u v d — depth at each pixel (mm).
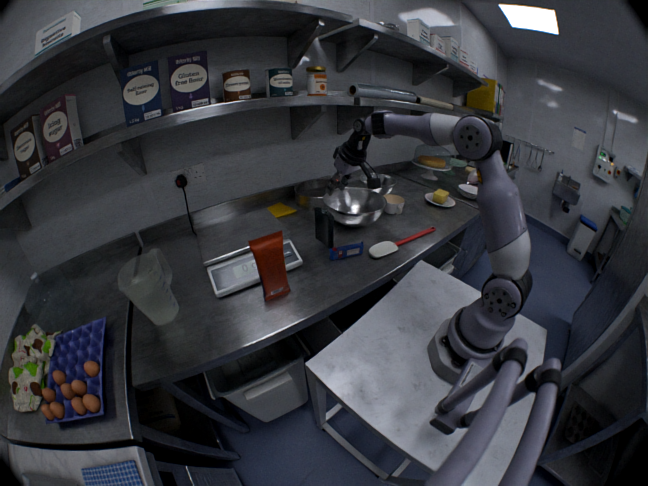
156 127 450
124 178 652
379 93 887
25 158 238
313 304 544
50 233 485
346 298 563
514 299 219
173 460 486
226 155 868
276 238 472
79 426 157
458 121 241
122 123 542
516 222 212
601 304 600
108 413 226
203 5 329
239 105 551
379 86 882
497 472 135
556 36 648
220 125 791
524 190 2532
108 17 275
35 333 257
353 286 593
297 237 802
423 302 504
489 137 208
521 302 214
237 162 910
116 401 259
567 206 1770
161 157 713
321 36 759
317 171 1161
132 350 382
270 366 769
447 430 194
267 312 523
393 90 923
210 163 845
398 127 346
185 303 534
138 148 607
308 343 1244
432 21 1001
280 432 859
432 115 281
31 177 240
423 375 346
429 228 815
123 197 679
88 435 154
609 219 1203
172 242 792
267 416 777
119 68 367
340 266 664
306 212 964
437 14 981
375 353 402
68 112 306
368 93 860
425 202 1040
